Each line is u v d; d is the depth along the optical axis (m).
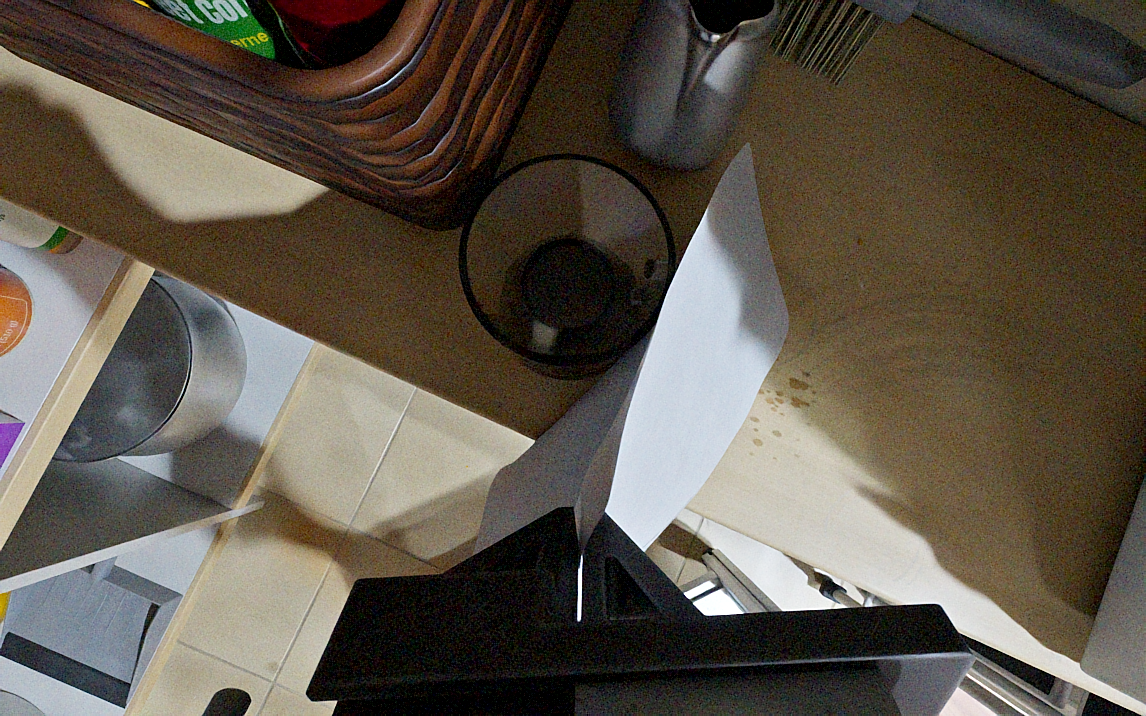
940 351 0.312
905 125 0.321
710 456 0.238
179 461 0.908
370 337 0.293
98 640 0.876
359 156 0.196
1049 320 0.318
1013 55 0.327
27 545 0.605
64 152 0.291
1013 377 0.314
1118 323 0.320
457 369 0.295
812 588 1.057
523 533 0.107
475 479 1.033
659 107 0.250
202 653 0.982
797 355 0.307
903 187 0.318
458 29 0.177
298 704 0.985
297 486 1.012
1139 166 0.329
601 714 0.062
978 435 0.310
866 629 0.066
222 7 0.224
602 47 0.313
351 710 0.071
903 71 0.324
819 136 0.318
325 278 0.294
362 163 0.203
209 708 0.067
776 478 0.301
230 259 0.292
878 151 0.319
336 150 0.202
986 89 0.326
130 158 0.292
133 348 0.716
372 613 0.072
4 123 0.290
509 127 0.294
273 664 0.987
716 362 0.213
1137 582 0.280
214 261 0.291
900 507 0.304
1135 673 0.264
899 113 0.322
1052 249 0.321
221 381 0.796
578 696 0.063
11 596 0.844
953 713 1.056
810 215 0.314
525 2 0.235
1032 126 0.326
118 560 0.891
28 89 0.292
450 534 1.023
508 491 0.304
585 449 0.281
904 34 0.326
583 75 0.311
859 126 0.320
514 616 0.071
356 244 0.296
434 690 0.065
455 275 0.298
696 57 0.221
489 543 0.317
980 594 0.303
